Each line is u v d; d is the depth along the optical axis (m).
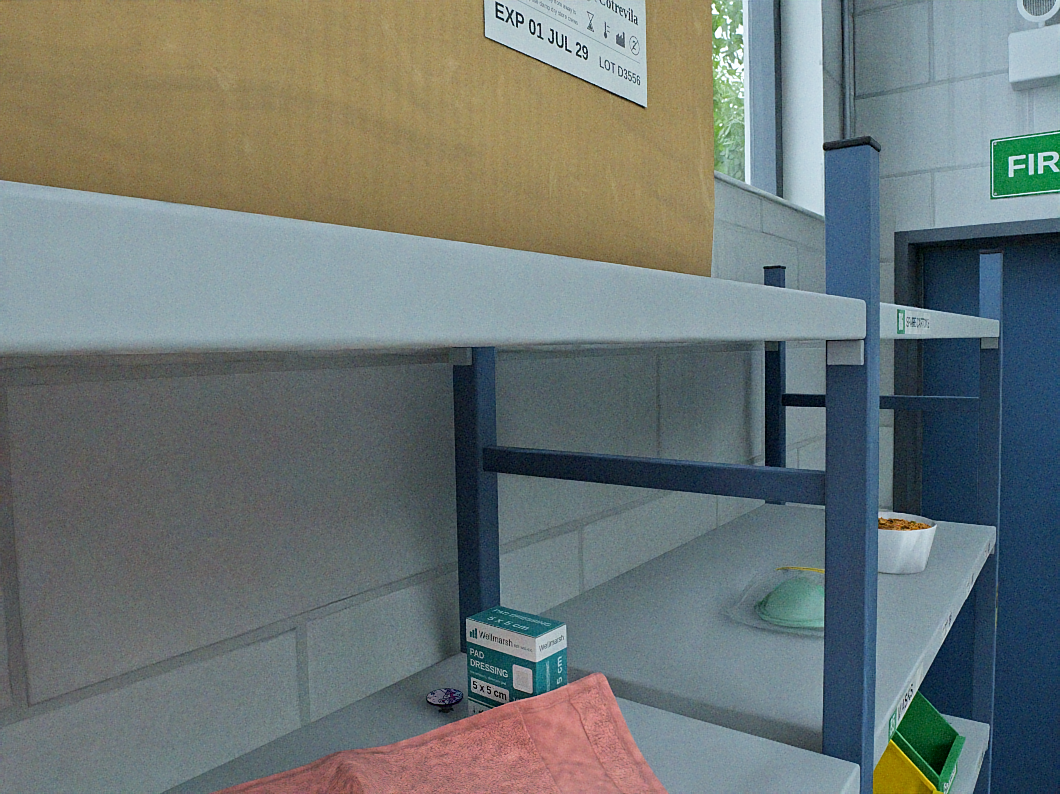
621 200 0.341
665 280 0.299
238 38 0.197
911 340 2.106
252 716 0.644
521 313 0.227
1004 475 2.083
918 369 2.173
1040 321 2.013
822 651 0.776
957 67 1.960
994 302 1.255
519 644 0.593
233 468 0.627
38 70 0.162
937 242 2.035
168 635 0.584
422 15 0.246
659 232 0.369
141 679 0.570
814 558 1.112
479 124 0.269
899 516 1.111
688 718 0.644
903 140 2.048
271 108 0.206
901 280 2.069
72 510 0.528
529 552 0.952
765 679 0.715
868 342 0.550
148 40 0.180
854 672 0.567
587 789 0.536
